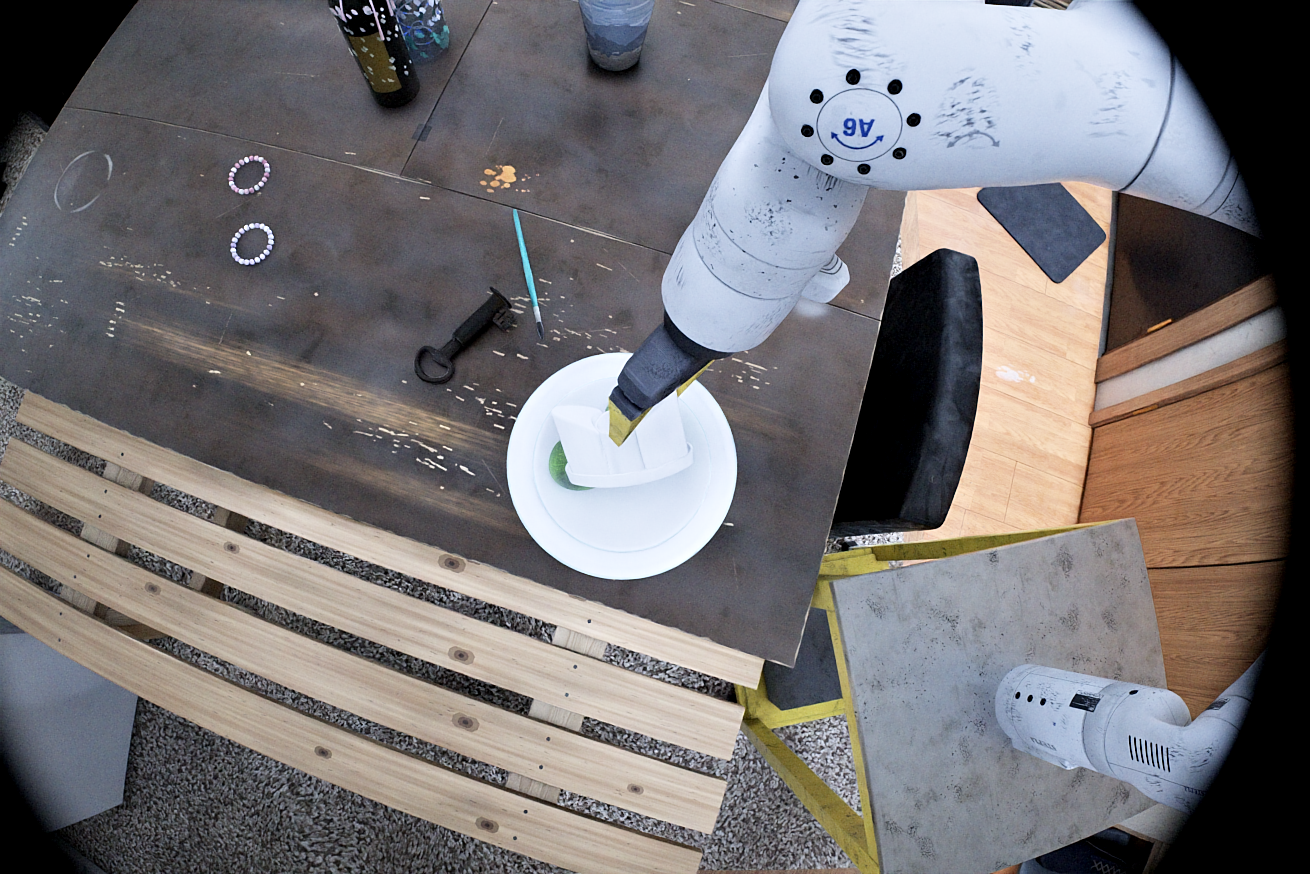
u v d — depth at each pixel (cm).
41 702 115.4
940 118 17.3
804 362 75.6
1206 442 123.1
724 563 70.7
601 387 69.0
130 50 85.7
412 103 82.7
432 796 91.7
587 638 98.6
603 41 77.9
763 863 145.5
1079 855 136.4
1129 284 167.7
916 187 20.4
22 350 75.2
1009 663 65.1
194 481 100.9
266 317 76.2
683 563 70.7
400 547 99.2
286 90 83.3
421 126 81.9
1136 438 148.2
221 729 92.9
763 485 72.6
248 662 95.2
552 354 75.5
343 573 98.4
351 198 79.6
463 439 73.3
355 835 145.6
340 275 77.4
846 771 150.1
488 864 144.8
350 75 83.8
